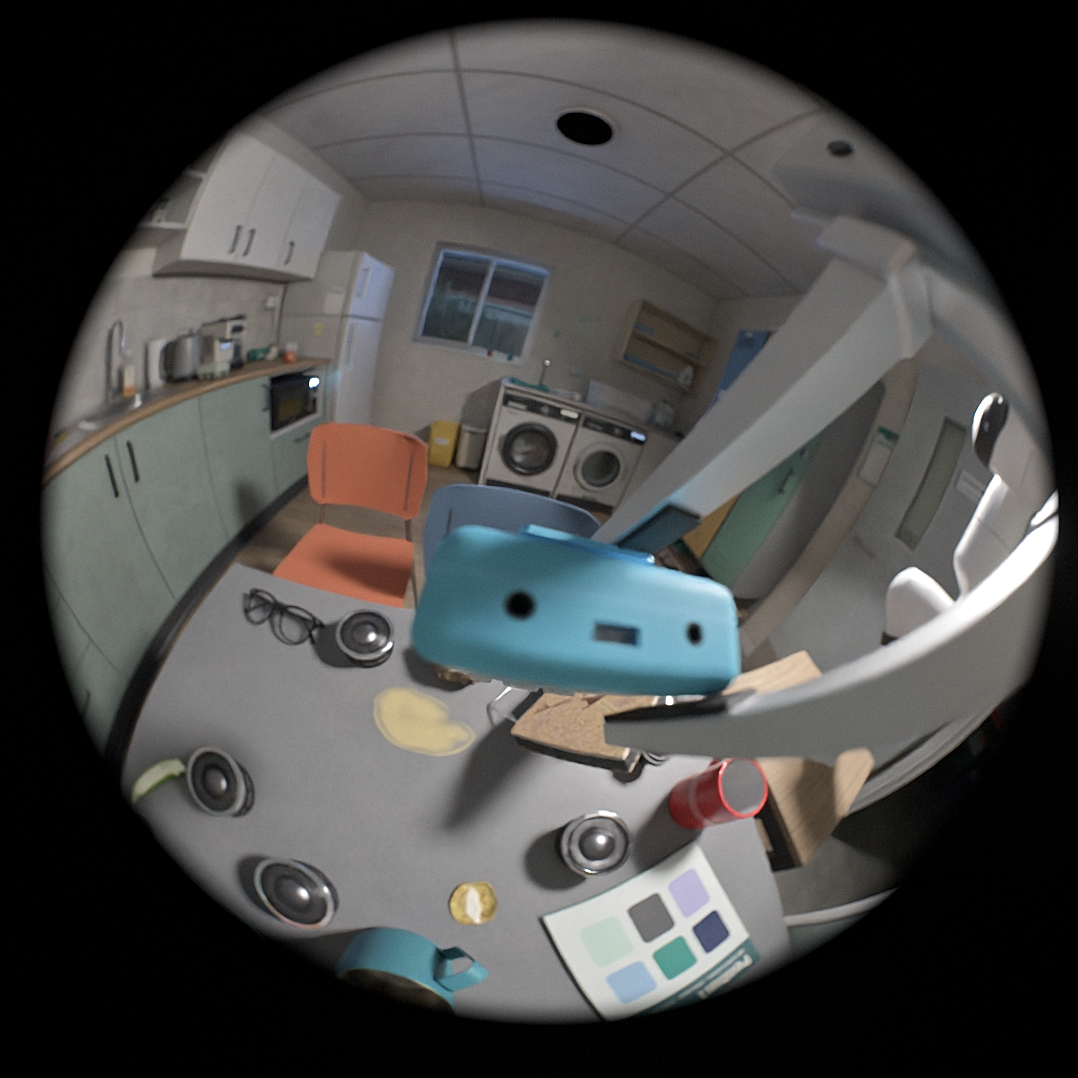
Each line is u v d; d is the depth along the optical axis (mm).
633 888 126
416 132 480
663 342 2149
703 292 2081
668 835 189
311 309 1182
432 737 248
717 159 450
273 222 461
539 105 352
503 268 3428
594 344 2357
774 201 534
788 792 232
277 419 1098
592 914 98
